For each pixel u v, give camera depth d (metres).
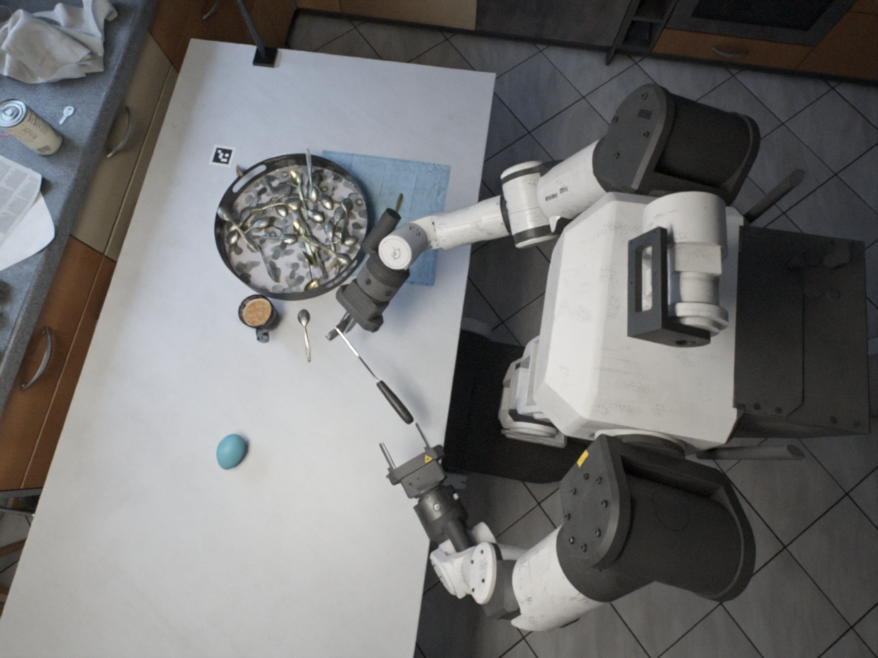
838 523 1.757
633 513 0.440
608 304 0.503
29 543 1.101
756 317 0.491
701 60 2.219
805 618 1.683
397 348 1.201
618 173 0.583
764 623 1.681
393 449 1.142
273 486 1.125
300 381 1.184
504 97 2.210
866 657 1.653
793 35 1.954
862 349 0.480
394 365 1.191
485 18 2.114
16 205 1.146
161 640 1.050
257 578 1.078
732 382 0.477
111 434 1.158
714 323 0.390
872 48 1.953
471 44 2.284
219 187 1.315
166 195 1.311
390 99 1.376
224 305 1.233
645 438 0.491
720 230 0.403
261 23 1.943
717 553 0.447
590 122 2.173
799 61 2.063
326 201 1.276
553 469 1.651
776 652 1.659
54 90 1.225
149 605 1.067
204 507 1.115
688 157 0.561
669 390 0.478
